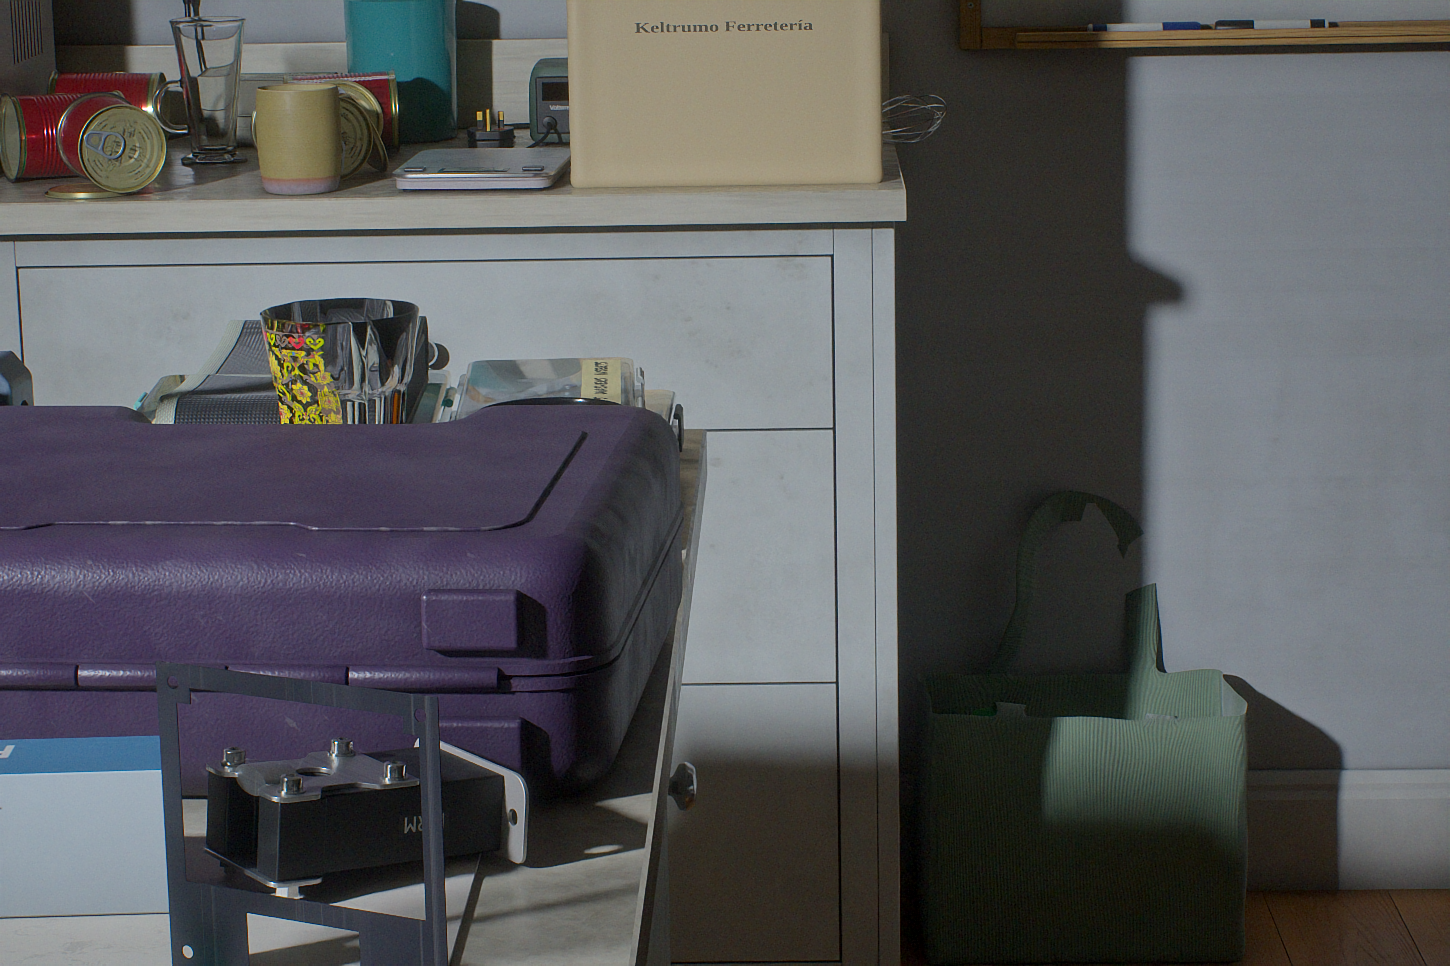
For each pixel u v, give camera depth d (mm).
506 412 1615
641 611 1450
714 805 3428
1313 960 3791
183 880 1173
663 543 1542
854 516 3361
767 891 3446
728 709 3406
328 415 1675
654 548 1512
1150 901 3773
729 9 3269
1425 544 3950
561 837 1326
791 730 3409
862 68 3278
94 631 1358
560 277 3317
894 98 3608
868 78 3279
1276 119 3850
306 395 1674
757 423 3344
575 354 3333
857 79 3281
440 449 1524
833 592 3378
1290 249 3881
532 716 1350
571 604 1344
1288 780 4001
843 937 3454
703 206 3256
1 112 3454
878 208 3253
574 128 3297
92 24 3856
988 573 3969
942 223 3883
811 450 3348
